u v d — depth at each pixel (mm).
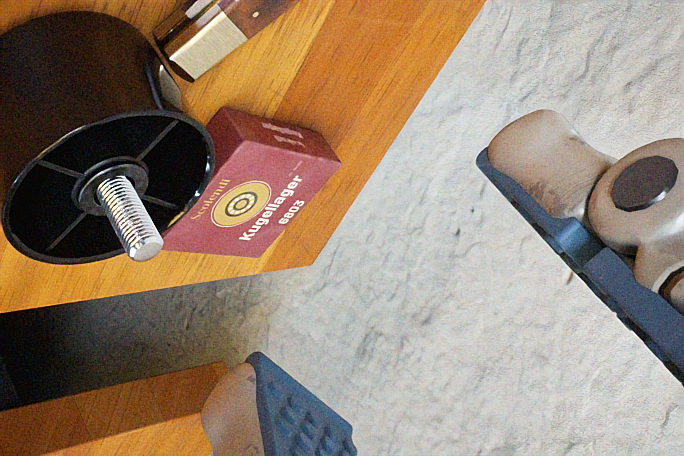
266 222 355
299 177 343
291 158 331
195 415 504
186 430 512
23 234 256
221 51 277
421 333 509
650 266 97
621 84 404
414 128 511
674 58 384
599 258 104
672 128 382
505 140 129
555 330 431
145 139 251
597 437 410
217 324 681
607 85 411
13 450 441
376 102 366
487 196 469
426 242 505
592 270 103
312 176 347
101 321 822
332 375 579
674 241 99
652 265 97
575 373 421
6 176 233
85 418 471
